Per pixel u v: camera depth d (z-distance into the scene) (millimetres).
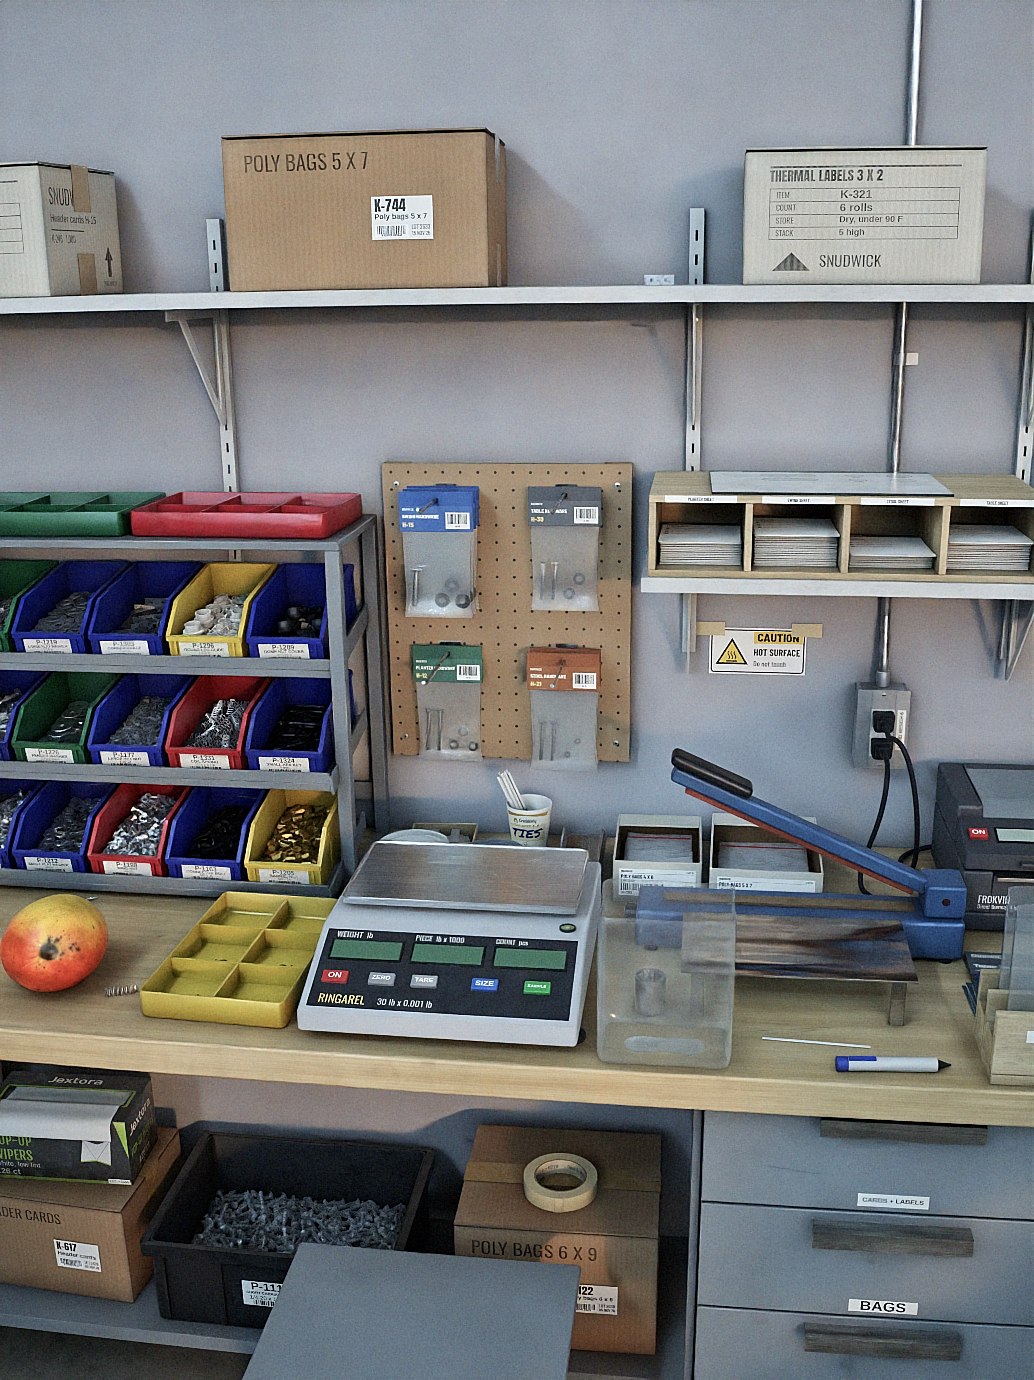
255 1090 2351
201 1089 2365
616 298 1660
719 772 1707
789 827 1712
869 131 1791
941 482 1810
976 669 1977
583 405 1945
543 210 1876
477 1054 1530
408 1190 2297
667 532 1830
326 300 1707
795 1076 1477
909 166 1582
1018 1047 1437
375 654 2057
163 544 1840
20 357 2035
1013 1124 1448
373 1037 1567
